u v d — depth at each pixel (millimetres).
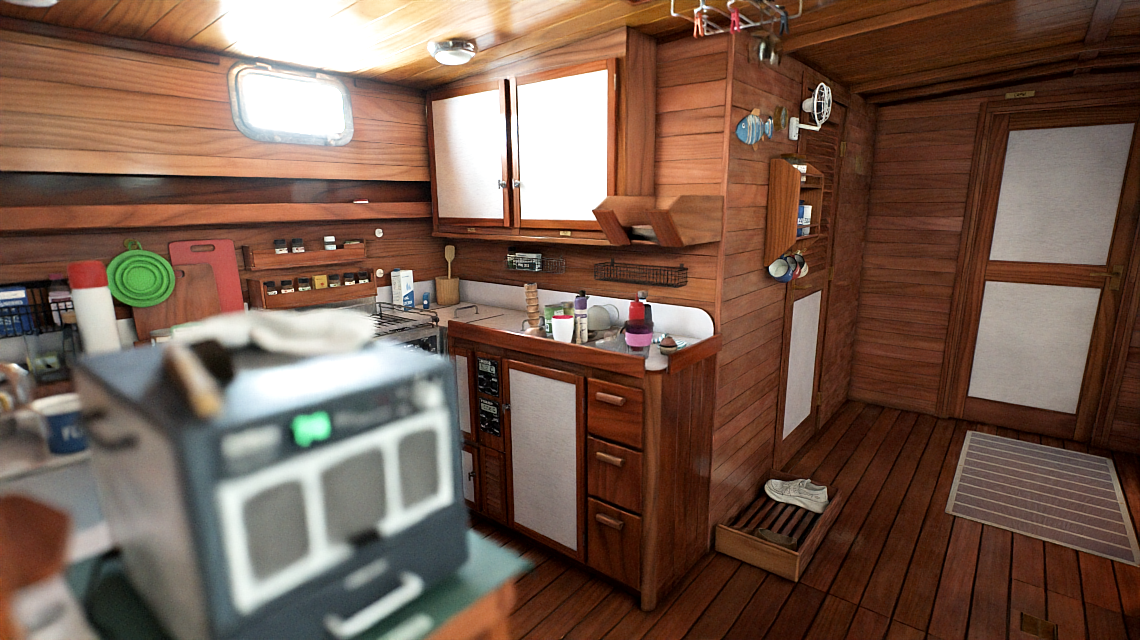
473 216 2556
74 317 1710
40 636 661
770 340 2639
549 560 2325
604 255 2417
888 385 3972
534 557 2345
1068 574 2214
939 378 3769
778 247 2377
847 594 2112
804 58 2467
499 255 2819
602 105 2027
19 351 1779
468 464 2500
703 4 1654
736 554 2311
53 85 1651
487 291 2901
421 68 2278
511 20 1817
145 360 704
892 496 2803
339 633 586
